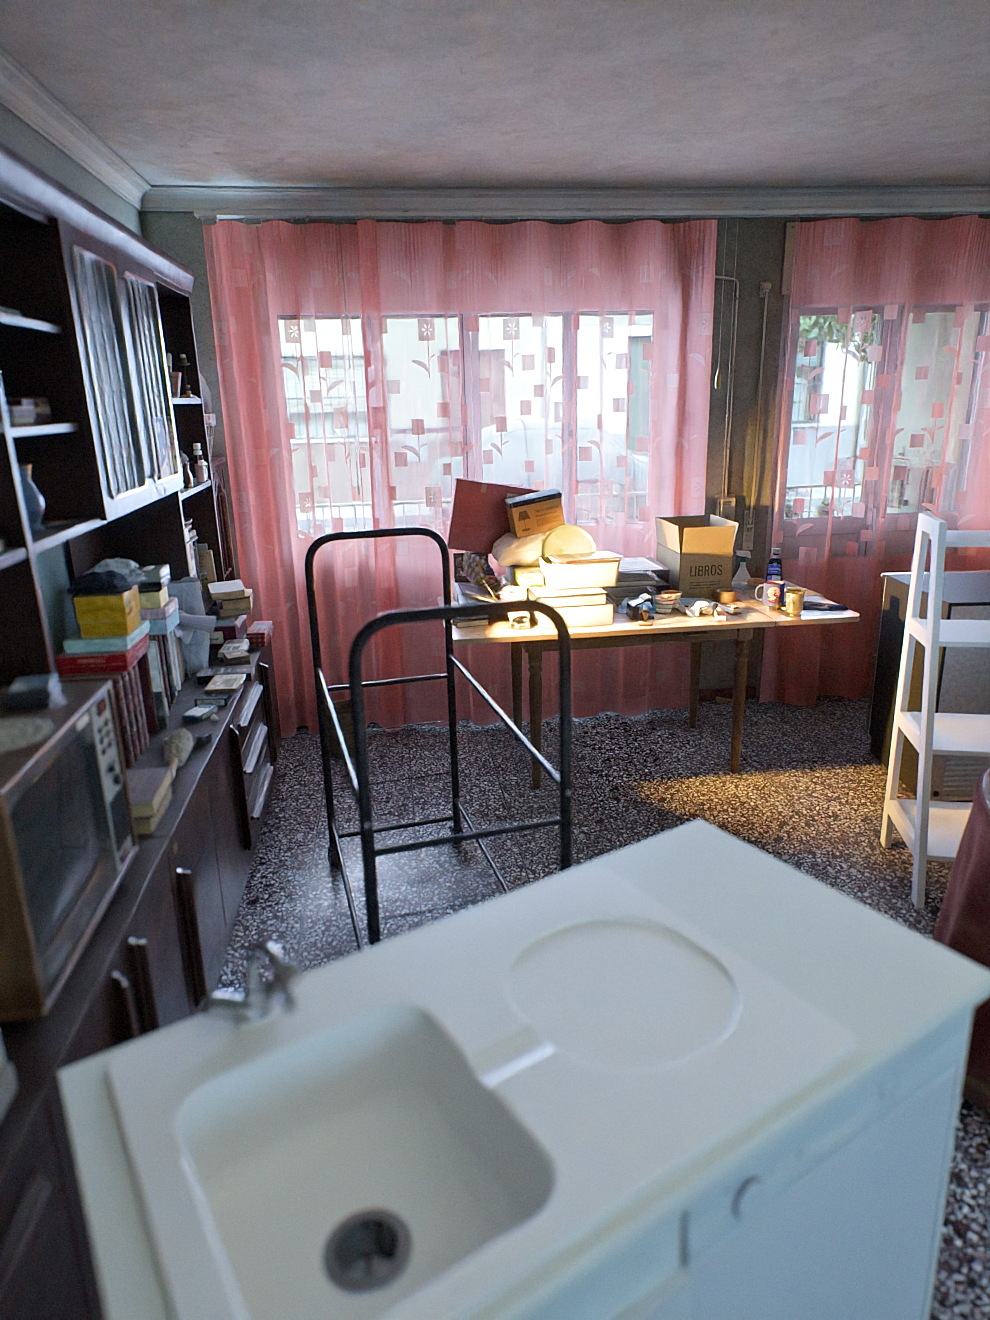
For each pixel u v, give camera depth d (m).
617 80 2.620
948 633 2.888
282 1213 1.114
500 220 4.033
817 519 4.677
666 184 3.944
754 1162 1.063
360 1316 0.990
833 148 3.446
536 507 3.845
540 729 3.757
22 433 1.818
